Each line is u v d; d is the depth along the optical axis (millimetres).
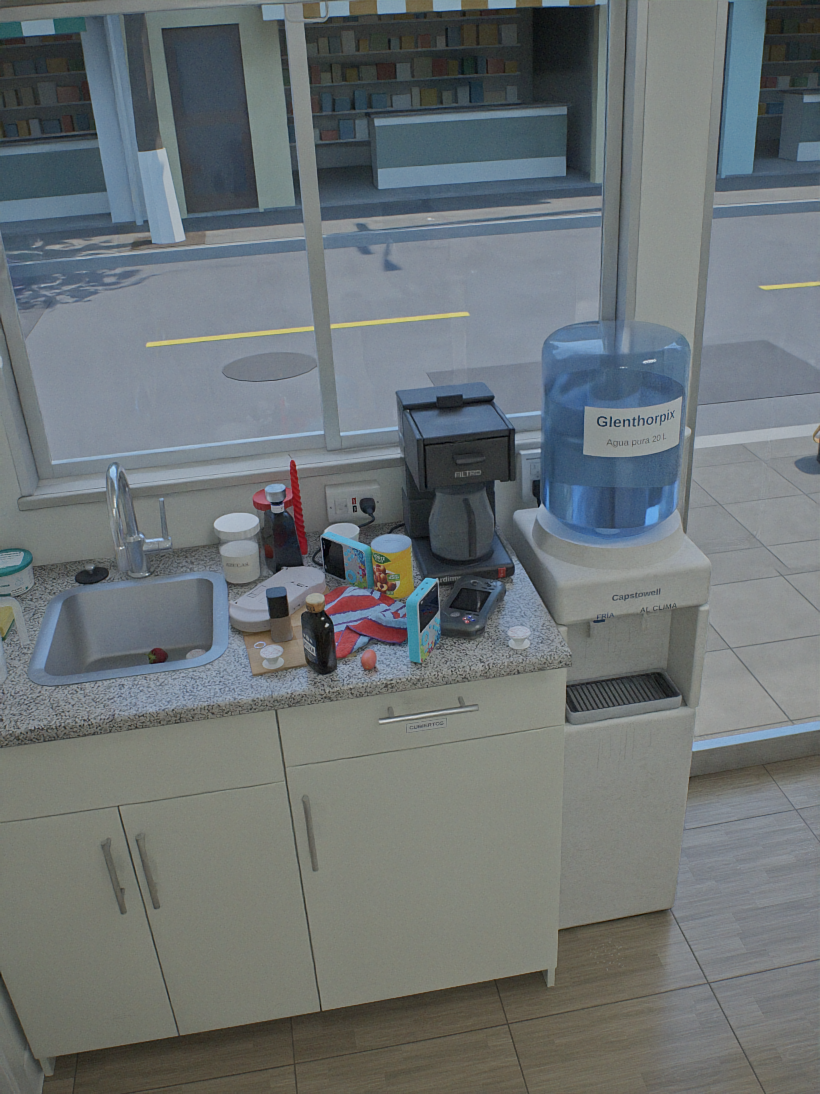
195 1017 1939
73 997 1856
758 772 2689
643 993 2087
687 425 2179
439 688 1673
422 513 1965
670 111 1861
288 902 1839
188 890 1781
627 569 1824
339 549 1883
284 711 1638
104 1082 1956
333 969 1944
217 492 2053
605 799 2062
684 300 2043
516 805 1828
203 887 1784
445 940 1962
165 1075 1966
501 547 1936
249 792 1703
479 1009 2074
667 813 2115
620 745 2000
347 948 1923
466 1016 2060
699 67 1833
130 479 2032
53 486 2020
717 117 1882
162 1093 1930
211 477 2019
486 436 1744
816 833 2473
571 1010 2060
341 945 1916
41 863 1694
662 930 2233
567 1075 1927
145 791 1663
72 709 1584
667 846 2162
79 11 1572
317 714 1653
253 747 1660
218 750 1651
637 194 1924
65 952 1799
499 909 1949
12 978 1807
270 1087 1934
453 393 1852
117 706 1586
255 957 1890
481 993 2109
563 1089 1901
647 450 1736
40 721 1559
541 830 1869
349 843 1797
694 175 1926
